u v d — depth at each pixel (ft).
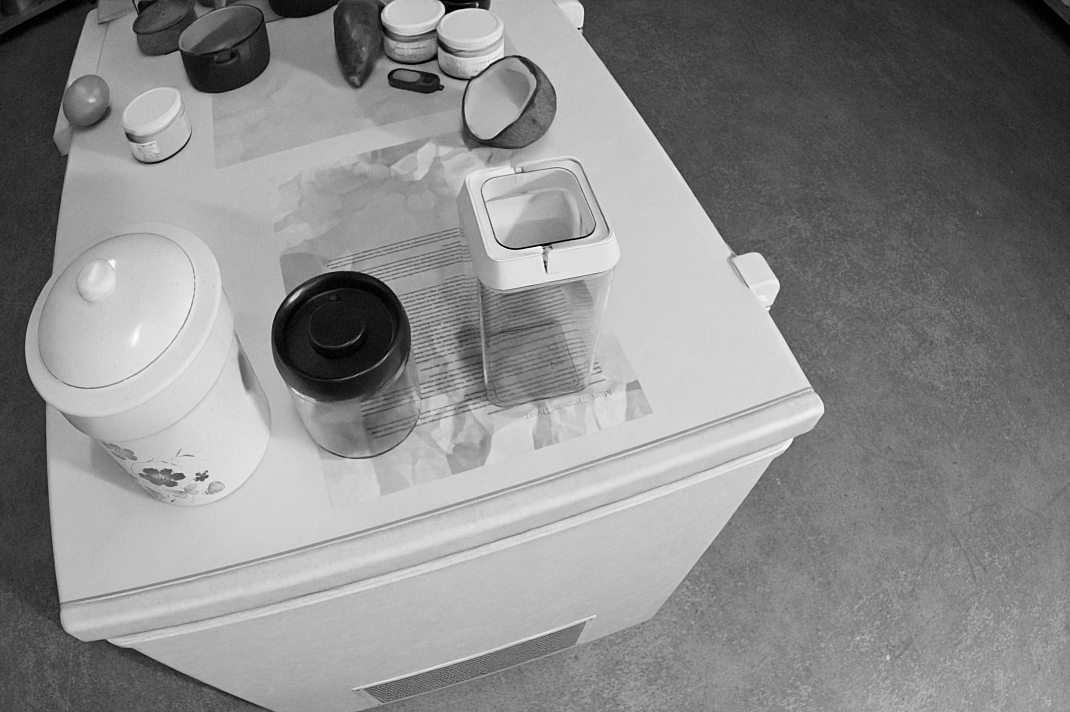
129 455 1.716
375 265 2.527
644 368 2.331
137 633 1.973
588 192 1.801
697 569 4.876
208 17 3.059
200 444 1.798
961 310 6.139
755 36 8.319
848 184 6.943
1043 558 4.787
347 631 2.545
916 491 5.173
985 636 4.481
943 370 5.777
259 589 1.922
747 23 8.479
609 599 3.533
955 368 5.791
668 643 4.598
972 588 4.711
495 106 2.855
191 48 3.072
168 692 4.243
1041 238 6.761
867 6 9.119
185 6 3.245
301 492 2.080
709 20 8.450
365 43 2.969
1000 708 4.123
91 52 3.330
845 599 4.732
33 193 6.764
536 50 3.222
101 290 1.500
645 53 7.962
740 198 6.750
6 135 7.395
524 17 3.377
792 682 4.423
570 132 2.914
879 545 4.945
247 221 2.634
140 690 4.221
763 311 2.465
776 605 4.727
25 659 4.183
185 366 1.552
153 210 2.670
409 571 2.151
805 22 8.630
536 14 3.395
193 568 1.935
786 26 8.522
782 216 6.649
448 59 3.005
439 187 2.730
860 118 7.561
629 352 2.362
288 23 3.367
